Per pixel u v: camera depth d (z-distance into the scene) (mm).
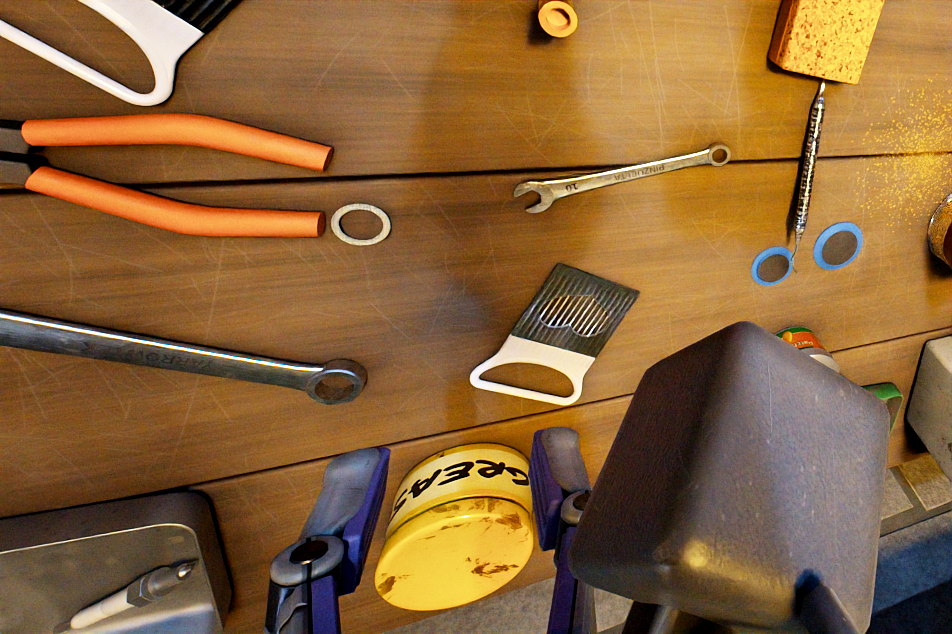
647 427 58
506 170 349
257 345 327
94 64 252
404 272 343
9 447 298
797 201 443
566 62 331
